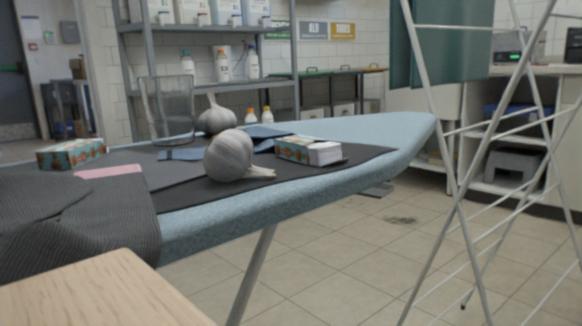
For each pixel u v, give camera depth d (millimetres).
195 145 593
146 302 177
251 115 2437
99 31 2127
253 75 2477
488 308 874
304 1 3035
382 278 1862
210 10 2350
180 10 2180
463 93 2626
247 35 2749
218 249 2216
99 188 380
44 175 373
